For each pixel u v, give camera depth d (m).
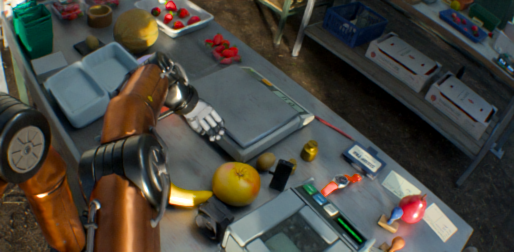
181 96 0.729
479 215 2.182
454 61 3.611
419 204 0.894
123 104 0.498
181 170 0.935
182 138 1.008
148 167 0.427
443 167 2.431
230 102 1.021
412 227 0.944
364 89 2.871
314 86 2.754
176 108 0.753
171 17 1.375
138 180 0.414
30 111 0.389
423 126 2.703
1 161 0.360
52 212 0.495
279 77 1.281
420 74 2.402
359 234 0.731
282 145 1.062
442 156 2.510
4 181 0.382
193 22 1.377
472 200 2.263
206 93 1.028
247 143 0.931
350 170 1.046
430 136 2.636
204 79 1.068
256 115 1.006
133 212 0.389
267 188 0.949
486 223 2.143
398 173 1.074
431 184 2.296
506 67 1.781
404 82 2.510
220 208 0.795
